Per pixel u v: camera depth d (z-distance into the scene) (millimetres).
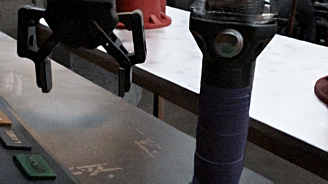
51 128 459
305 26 2855
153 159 407
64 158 401
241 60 215
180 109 2639
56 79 602
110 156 409
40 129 455
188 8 2972
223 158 241
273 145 559
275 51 896
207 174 247
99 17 442
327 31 2797
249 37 200
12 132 355
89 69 2272
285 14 2603
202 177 252
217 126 234
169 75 720
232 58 206
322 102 635
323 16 2787
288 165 2061
